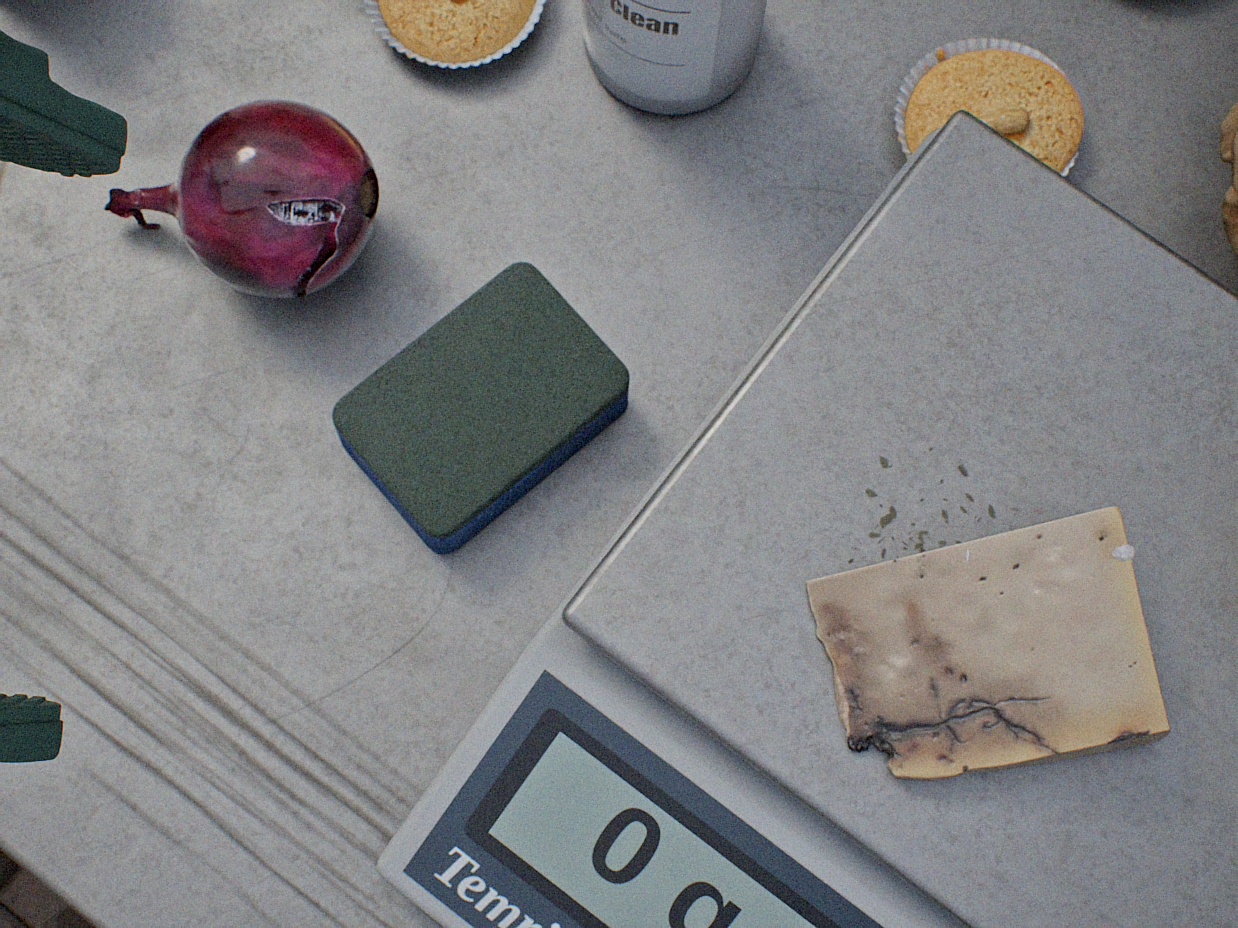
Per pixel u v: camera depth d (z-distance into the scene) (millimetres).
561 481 754
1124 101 800
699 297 775
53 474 752
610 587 643
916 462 656
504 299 740
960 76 784
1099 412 661
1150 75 804
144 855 714
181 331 769
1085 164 793
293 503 751
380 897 711
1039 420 660
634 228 783
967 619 624
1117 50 807
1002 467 656
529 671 660
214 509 750
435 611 740
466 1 788
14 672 732
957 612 625
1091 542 617
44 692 730
